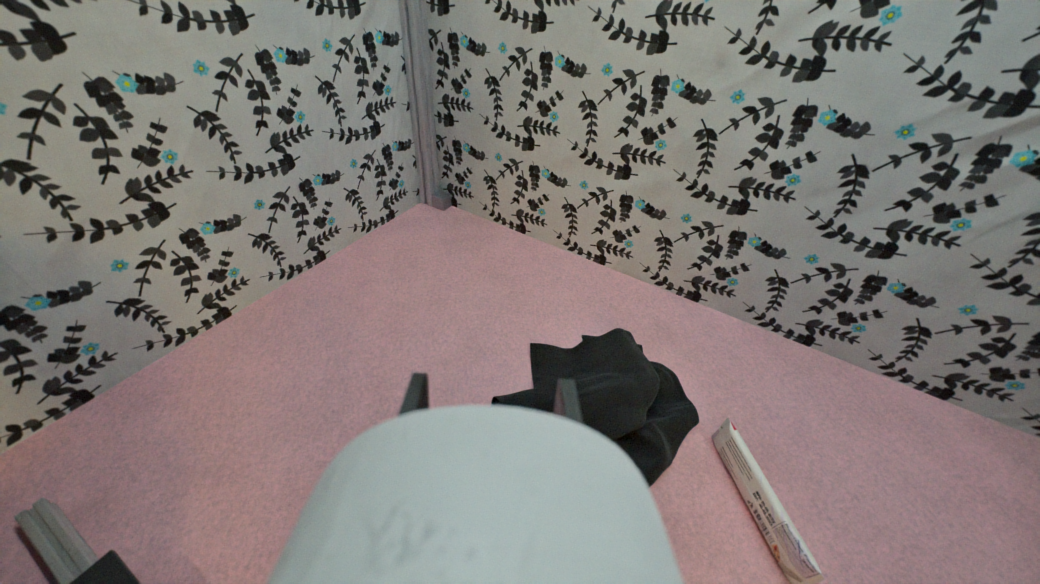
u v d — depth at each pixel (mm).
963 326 460
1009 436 483
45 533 338
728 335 580
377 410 459
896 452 459
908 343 501
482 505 60
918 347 497
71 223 375
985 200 392
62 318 398
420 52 611
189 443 418
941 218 417
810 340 566
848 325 527
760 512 380
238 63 438
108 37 348
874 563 373
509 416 79
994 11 326
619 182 583
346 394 472
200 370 484
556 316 588
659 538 69
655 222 589
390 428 79
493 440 72
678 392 499
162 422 433
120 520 363
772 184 481
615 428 432
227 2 408
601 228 645
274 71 473
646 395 455
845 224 465
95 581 309
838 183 446
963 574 371
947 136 381
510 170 675
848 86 397
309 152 553
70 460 399
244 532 362
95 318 421
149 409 444
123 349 455
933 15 344
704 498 408
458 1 558
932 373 506
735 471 412
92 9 333
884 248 458
